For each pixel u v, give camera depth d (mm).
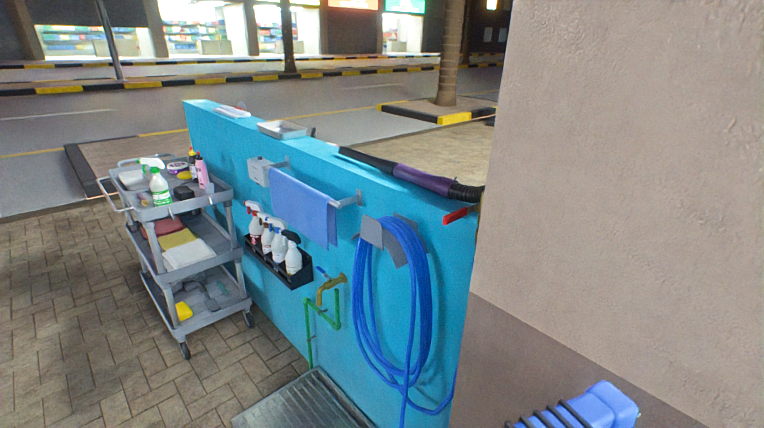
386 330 1335
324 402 1728
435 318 1112
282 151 1547
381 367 1437
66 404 1756
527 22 460
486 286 628
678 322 429
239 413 1734
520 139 510
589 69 424
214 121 2053
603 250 469
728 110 348
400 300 1219
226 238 2180
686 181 387
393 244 993
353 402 1724
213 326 2241
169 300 1855
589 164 453
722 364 408
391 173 1166
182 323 2019
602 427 349
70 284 2579
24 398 1780
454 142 6260
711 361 415
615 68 405
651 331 453
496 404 691
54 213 3558
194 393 1824
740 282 377
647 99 392
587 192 463
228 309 2081
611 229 455
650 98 390
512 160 527
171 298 1858
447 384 1158
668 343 443
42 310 2336
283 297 2022
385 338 1356
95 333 2169
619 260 458
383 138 6426
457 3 7714
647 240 429
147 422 1684
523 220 541
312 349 1920
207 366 1973
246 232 2177
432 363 1186
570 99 448
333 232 1273
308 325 1776
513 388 648
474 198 956
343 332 1597
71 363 1972
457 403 777
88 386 1848
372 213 1200
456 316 1041
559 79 451
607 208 451
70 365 1960
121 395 1806
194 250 1974
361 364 1556
